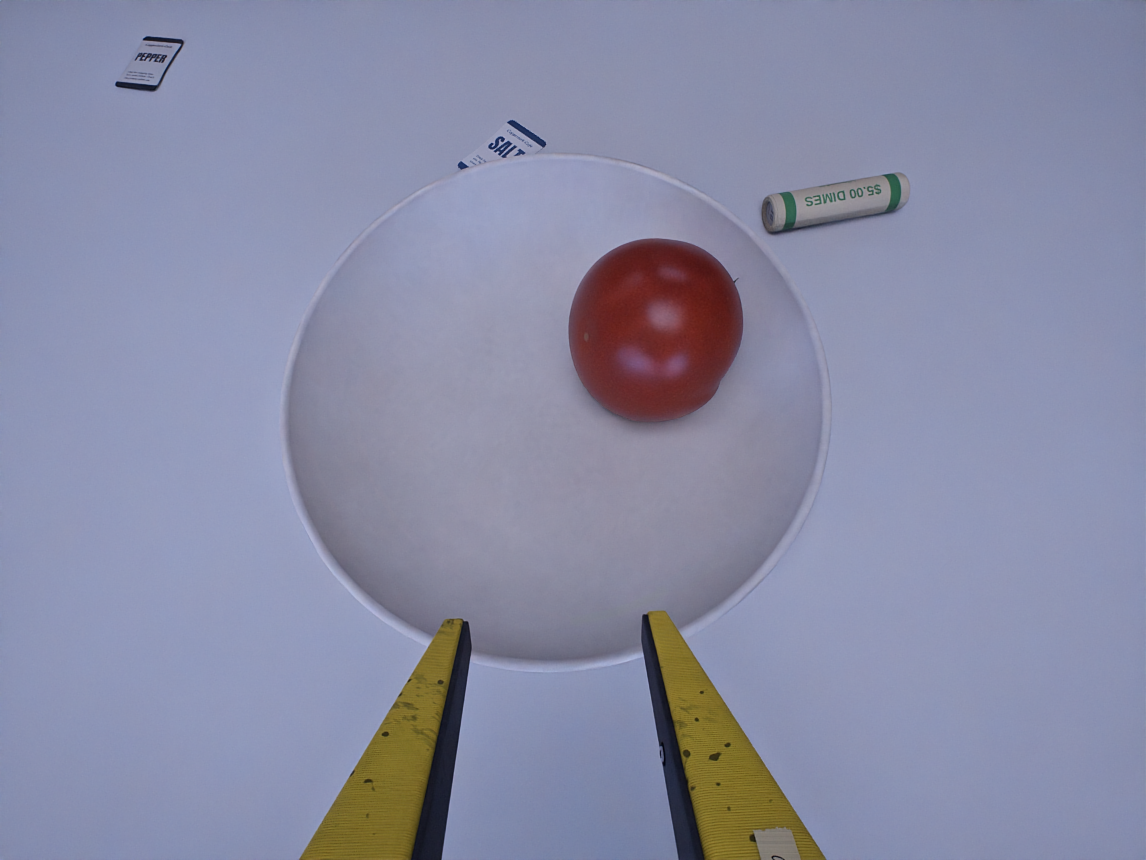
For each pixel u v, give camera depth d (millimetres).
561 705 237
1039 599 242
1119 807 216
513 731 235
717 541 235
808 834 77
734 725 94
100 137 357
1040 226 304
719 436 262
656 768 228
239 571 262
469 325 290
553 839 222
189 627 254
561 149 336
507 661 194
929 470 263
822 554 253
